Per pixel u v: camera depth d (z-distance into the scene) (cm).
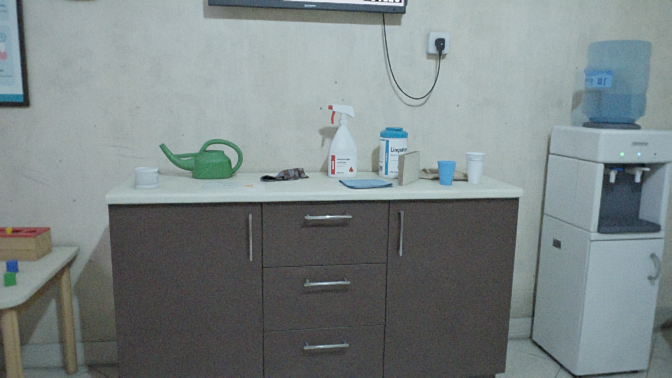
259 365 174.8
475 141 218.5
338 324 176.9
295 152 207.0
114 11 187.3
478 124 217.4
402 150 195.0
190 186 171.7
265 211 166.0
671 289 247.9
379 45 205.0
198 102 197.6
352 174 195.8
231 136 201.8
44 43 185.4
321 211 169.0
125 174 197.9
